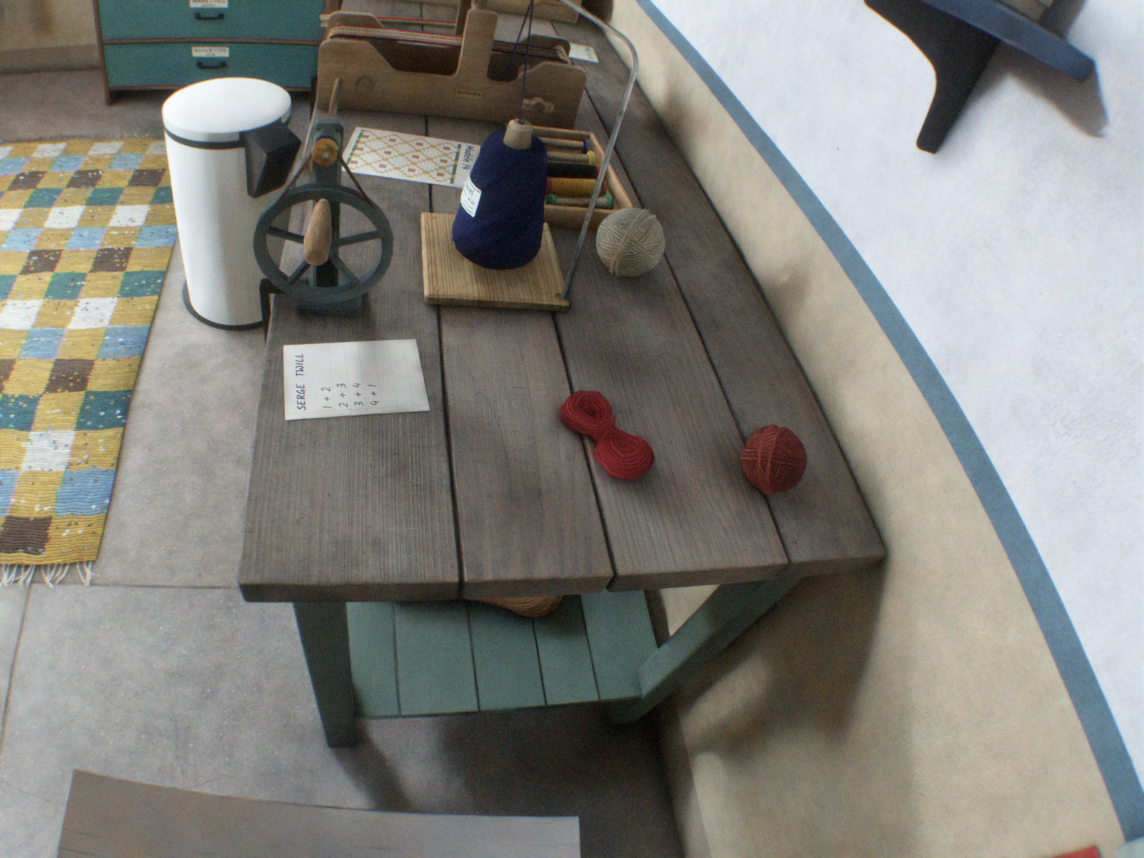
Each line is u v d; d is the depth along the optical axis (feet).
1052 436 1.698
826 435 2.677
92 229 6.099
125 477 4.580
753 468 2.300
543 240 2.981
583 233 2.490
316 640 2.427
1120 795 1.343
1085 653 1.535
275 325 2.389
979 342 1.970
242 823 1.700
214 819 1.685
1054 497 1.685
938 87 1.874
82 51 8.098
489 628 3.866
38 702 3.456
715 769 3.551
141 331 5.425
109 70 7.317
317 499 1.993
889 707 2.309
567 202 3.155
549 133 3.602
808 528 2.346
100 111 7.594
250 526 1.884
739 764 3.317
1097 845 1.374
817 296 2.825
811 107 2.780
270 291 2.405
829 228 2.723
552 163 3.328
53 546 4.077
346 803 3.631
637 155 3.859
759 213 3.252
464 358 2.489
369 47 3.249
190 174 4.495
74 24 7.735
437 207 3.063
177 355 5.390
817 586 2.803
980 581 1.946
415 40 3.445
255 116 4.414
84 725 3.469
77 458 4.535
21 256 5.658
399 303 2.599
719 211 3.642
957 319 2.061
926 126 1.995
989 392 1.935
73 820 1.555
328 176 2.079
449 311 2.630
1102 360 1.525
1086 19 1.415
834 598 2.686
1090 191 1.514
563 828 1.906
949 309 2.094
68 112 7.469
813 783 2.704
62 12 7.532
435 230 2.859
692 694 3.871
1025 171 1.732
